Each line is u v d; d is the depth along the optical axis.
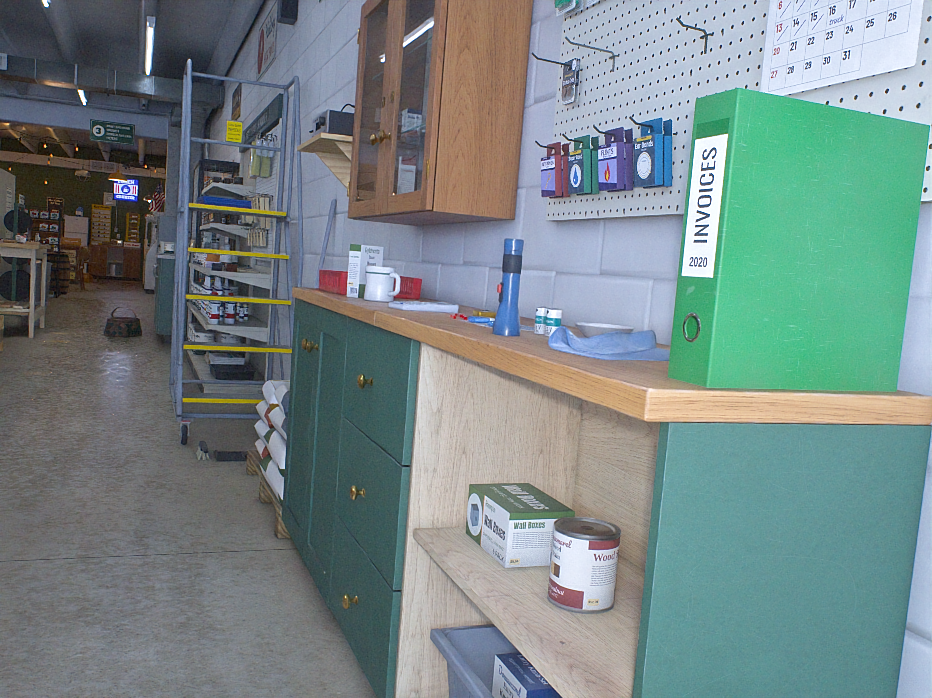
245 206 5.064
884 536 1.026
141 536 2.987
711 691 0.960
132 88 9.949
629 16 1.672
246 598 2.526
